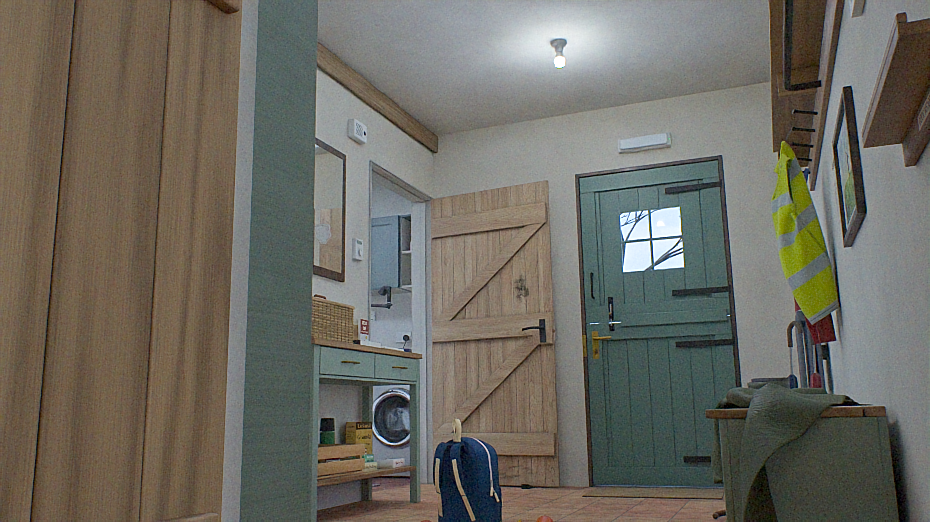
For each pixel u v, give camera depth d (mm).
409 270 6535
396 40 4261
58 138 782
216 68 1018
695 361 4774
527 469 4897
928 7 1107
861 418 1777
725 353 4700
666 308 4877
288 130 1654
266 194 1561
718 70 4705
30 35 763
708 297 4810
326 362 3423
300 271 1650
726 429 1881
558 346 5099
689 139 5005
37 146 759
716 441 2533
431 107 5196
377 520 3461
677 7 3962
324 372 3401
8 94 735
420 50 4382
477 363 5184
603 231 5135
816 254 2959
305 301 1658
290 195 1640
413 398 4253
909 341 1516
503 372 5061
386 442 5806
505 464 4974
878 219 1772
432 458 5261
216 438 955
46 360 748
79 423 775
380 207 6903
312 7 1790
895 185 1510
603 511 3642
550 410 4888
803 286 2944
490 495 3070
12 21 746
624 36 4259
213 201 989
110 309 823
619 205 5125
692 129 5008
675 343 4818
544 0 3874
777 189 3101
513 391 5028
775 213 3100
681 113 5054
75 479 765
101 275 816
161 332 887
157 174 903
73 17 817
